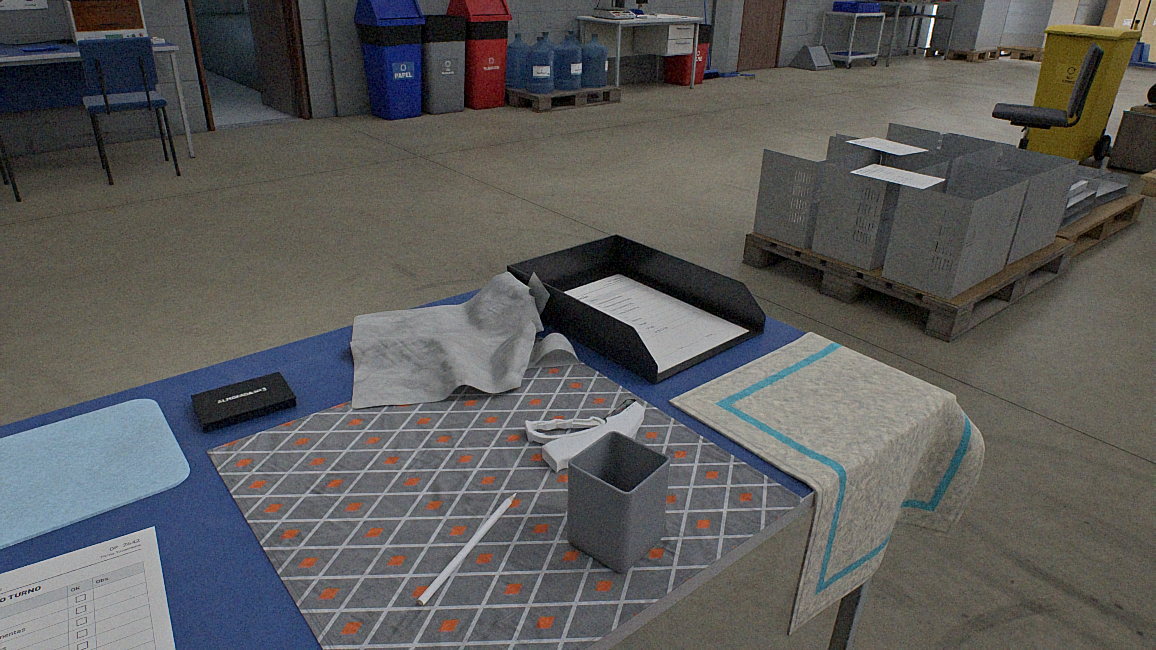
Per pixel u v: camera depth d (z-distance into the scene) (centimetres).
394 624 65.0
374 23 586.9
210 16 851.0
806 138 594.8
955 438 103.5
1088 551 177.6
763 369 106.6
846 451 88.5
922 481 107.5
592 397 99.5
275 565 70.9
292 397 95.0
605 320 107.2
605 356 109.5
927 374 254.8
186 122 491.9
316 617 65.4
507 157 517.4
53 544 72.6
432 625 65.0
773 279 328.5
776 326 120.1
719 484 83.4
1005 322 293.5
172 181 450.8
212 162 492.9
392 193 434.9
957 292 279.2
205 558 71.6
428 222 388.9
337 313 289.0
